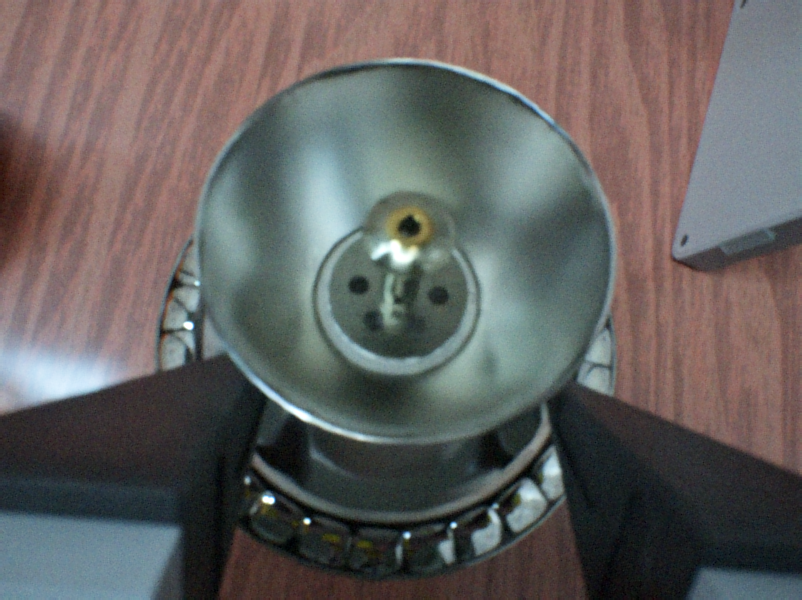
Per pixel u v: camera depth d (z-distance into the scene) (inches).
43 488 2.27
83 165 7.58
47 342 7.15
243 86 8.15
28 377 7.05
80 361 7.18
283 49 8.35
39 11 7.81
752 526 2.56
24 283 7.21
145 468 2.40
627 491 3.20
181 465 2.45
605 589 3.40
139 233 7.57
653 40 9.56
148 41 8.01
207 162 7.88
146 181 7.69
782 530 2.56
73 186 7.51
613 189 8.96
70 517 2.32
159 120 7.86
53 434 2.60
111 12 7.98
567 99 9.08
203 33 8.17
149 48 8.00
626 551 3.20
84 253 7.40
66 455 2.42
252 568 7.15
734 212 7.78
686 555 2.61
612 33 9.44
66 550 2.18
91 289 7.35
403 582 7.44
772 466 3.30
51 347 7.15
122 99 7.81
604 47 9.36
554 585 7.79
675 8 9.75
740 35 9.37
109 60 7.87
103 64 7.85
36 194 7.41
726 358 8.83
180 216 7.70
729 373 8.80
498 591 7.64
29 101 7.59
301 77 8.33
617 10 9.53
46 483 2.26
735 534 2.50
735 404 8.73
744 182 7.81
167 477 2.37
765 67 8.35
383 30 8.69
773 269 9.25
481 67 8.89
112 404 3.03
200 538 2.66
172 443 2.65
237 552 7.15
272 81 8.24
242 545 7.17
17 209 7.34
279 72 8.28
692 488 2.85
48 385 7.07
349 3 8.67
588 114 9.10
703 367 8.73
